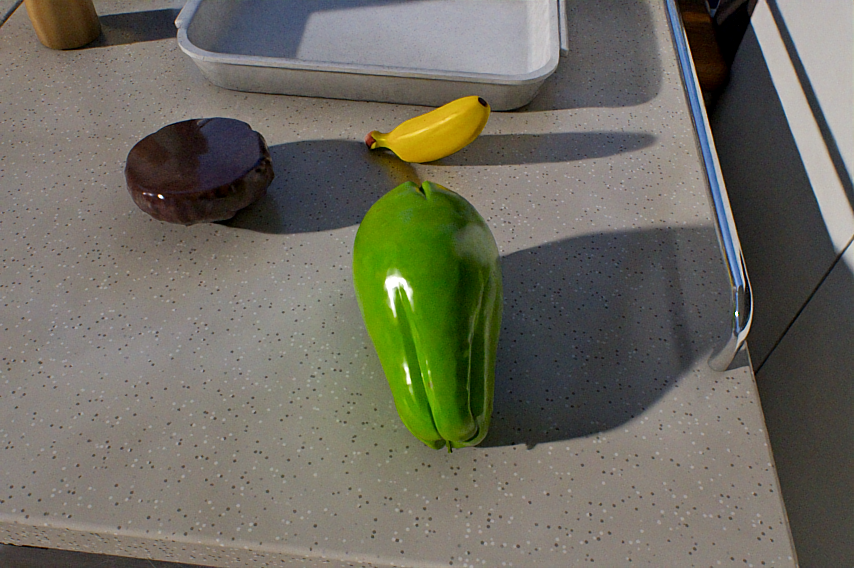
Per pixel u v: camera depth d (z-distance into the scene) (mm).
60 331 433
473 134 495
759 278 686
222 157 471
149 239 483
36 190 511
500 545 355
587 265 475
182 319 441
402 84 557
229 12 647
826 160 580
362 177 526
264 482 374
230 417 398
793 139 642
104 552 383
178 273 464
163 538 357
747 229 724
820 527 539
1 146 541
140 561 448
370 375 417
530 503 369
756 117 728
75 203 503
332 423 397
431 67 606
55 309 444
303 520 362
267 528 359
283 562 365
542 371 421
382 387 412
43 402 402
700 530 362
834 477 526
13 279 459
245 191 458
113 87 591
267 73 562
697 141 484
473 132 494
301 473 378
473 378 359
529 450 388
